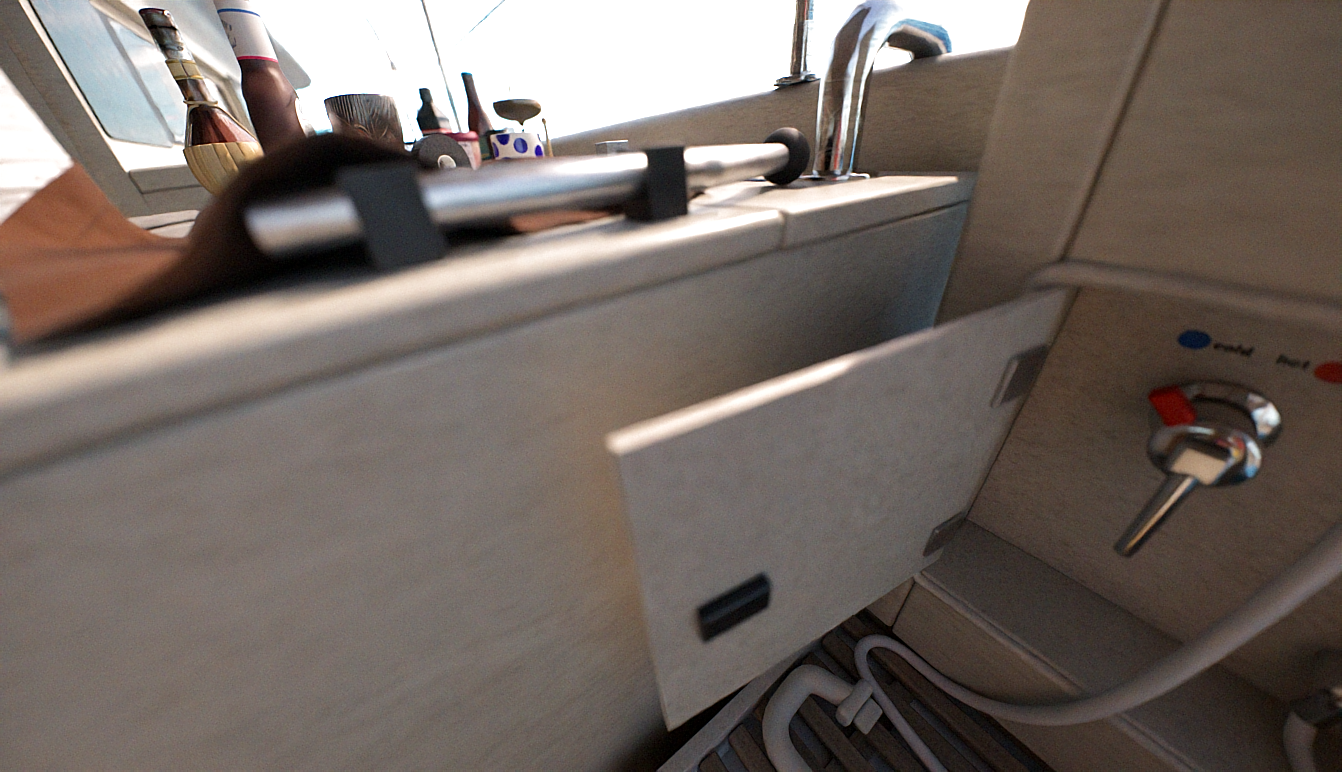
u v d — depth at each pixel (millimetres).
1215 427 217
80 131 865
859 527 241
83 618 109
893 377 178
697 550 174
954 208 329
